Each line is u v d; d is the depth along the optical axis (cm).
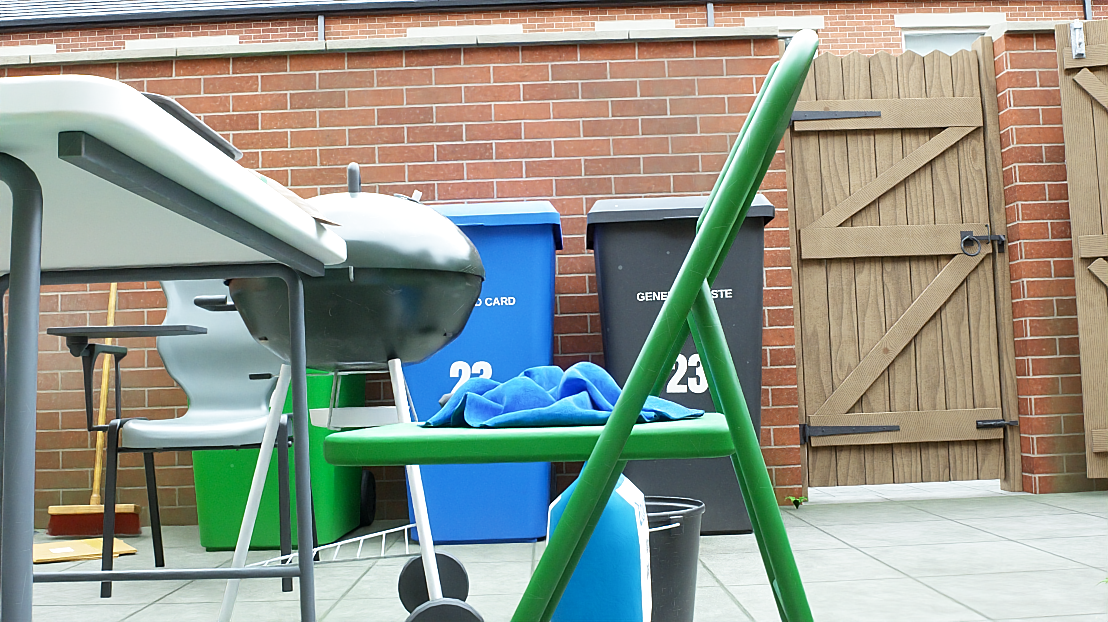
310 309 171.9
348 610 228.6
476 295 189.6
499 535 318.6
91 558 308.7
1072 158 377.2
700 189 394.4
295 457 152.5
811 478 399.1
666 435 87.8
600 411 94.8
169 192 91.6
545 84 397.2
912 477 399.1
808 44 84.8
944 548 278.9
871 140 408.5
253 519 186.4
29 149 79.1
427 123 396.0
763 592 232.5
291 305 152.4
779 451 387.5
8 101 71.2
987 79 407.9
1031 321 391.1
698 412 102.7
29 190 77.3
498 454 89.6
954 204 406.7
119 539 352.0
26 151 79.7
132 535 361.5
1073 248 375.5
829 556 274.8
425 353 186.6
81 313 390.7
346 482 340.7
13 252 76.6
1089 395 371.0
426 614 163.3
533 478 318.9
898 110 406.9
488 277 319.9
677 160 395.2
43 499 385.6
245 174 103.8
